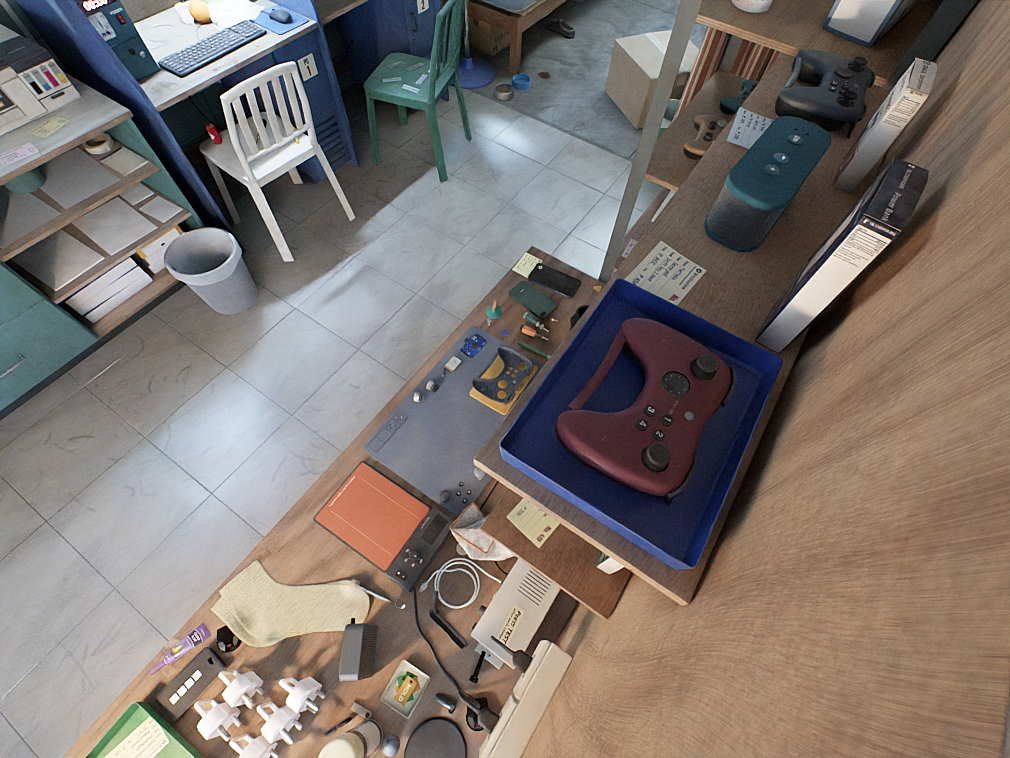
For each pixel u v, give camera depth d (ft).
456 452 3.706
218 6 6.888
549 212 8.642
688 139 3.842
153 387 6.567
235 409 6.460
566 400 1.396
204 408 6.447
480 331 4.281
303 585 3.197
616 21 12.243
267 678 2.937
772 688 0.666
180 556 5.521
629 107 9.966
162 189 6.786
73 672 4.929
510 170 9.164
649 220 4.868
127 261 6.680
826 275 1.231
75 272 6.152
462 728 2.858
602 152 9.563
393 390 6.710
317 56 7.272
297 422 6.406
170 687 2.851
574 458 1.309
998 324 0.657
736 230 1.673
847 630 0.590
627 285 1.520
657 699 1.023
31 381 6.127
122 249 6.402
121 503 5.785
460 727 2.860
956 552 0.502
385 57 9.191
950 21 2.163
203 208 7.293
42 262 6.208
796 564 0.798
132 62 5.836
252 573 3.216
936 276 0.926
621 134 9.884
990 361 0.628
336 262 7.828
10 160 4.970
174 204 6.839
